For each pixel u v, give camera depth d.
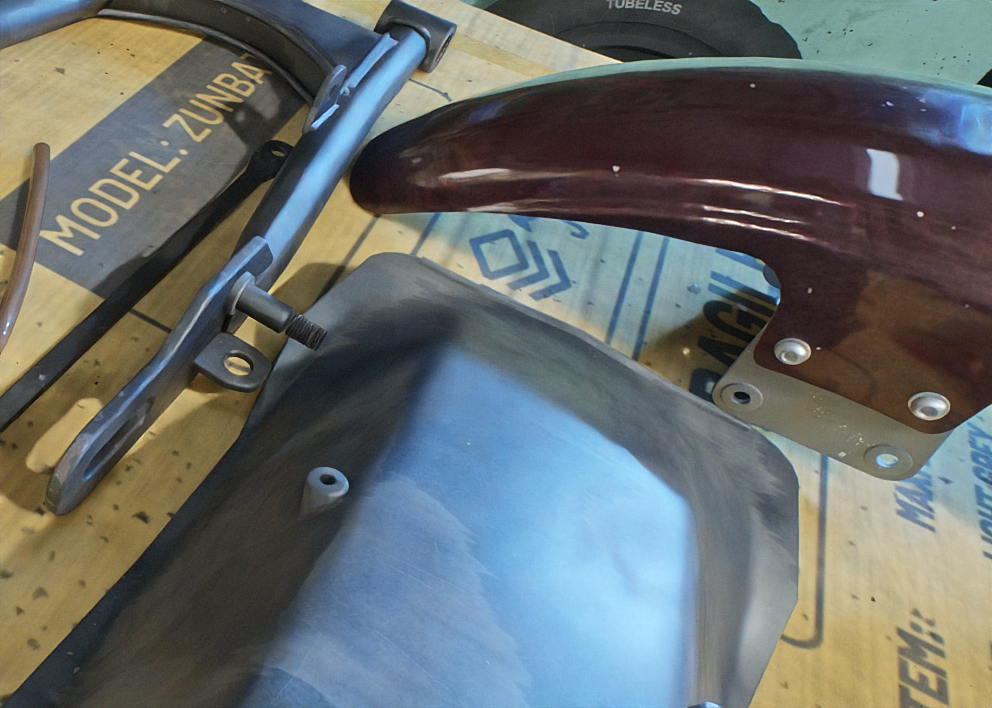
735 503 0.335
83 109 0.515
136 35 0.580
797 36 1.360
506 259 0.470
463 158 0.438
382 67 0.524
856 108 0.352
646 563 0.246
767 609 0.322
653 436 0.319
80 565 0.318
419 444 0.264
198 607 0.258
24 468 0.343
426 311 0.377
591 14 1.350
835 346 0.362
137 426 0.346
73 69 0.543
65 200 0.456
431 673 0.201
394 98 0.568
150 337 0.399
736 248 0.367
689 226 0.374
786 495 0.342
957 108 0.343
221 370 0.361
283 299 0.427
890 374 0.354
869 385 0.361
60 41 0.563
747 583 0.324
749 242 0.363
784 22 1.359
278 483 0.299
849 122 0.348
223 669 0.211
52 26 0.550
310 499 0.251
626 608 0.228
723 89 0.381
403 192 0.461
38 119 0.502
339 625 0.208
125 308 0.404
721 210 0.366
